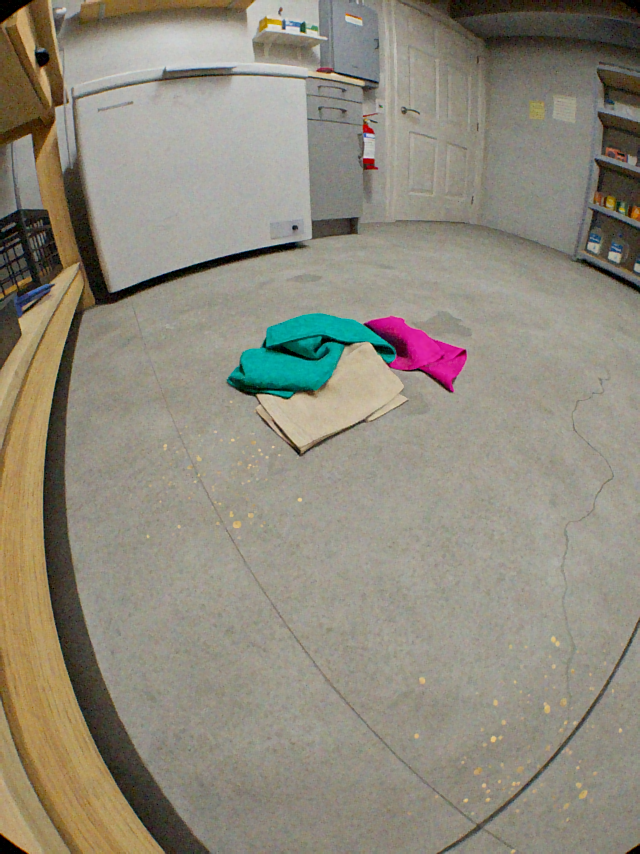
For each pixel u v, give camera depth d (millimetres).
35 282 499
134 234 775
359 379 444
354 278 857
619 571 230
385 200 1799
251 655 215
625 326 761
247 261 1074
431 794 112
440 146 1668
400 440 391
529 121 1370
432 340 549
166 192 743
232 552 288
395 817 98
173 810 90
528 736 134
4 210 632
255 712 176
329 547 292
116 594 243
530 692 166
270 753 149
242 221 967
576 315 759
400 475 353
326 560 282
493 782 108
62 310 473
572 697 149
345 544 294
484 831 68
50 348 357
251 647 220
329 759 146
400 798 113
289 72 599
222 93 574
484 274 971
